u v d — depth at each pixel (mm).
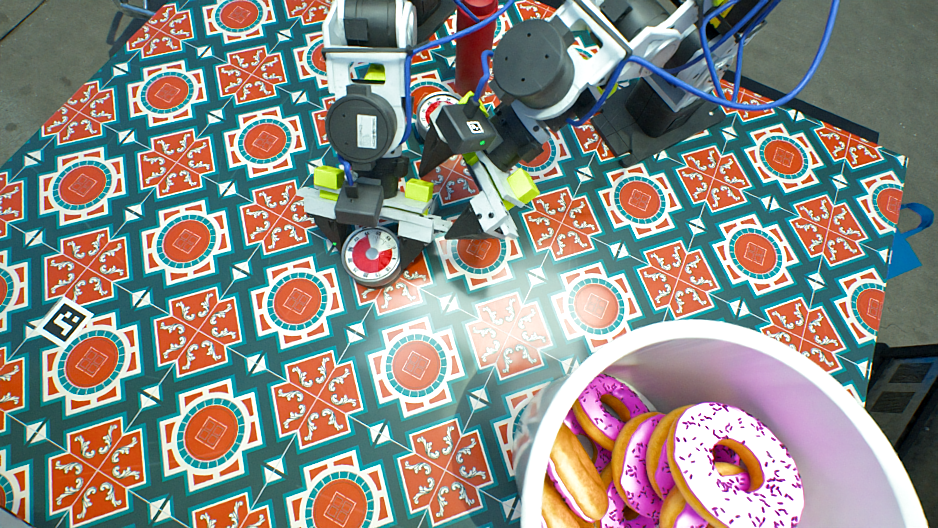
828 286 605
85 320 544
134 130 634
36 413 507
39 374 521
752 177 657
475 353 553
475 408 532
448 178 632
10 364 523
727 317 584
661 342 321
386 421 522
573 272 594
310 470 501
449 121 369
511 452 517
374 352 548
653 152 651
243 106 655
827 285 605
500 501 500
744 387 370
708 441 343
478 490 503
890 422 1111
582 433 499
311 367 538
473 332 561
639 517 468
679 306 586
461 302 573
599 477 440
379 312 564
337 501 492
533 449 280
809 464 344
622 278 595
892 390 1186
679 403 483
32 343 532
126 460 496
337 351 546
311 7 724
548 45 322
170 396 520
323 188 496
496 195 421
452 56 704
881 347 1330
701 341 324
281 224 597
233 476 496
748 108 351
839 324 588
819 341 579
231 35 697
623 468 408
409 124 415
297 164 628
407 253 522
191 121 643
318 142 641
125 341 538
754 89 715
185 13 707
